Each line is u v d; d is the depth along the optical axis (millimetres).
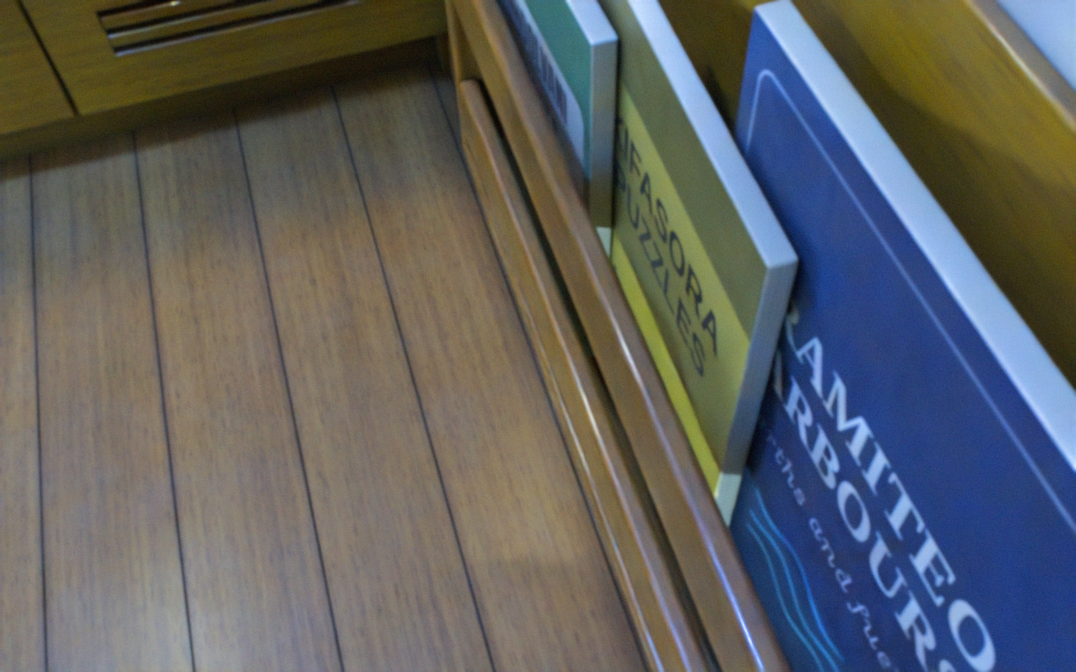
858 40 320
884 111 316
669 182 407
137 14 1056
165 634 879
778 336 362
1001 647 280
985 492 267
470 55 637
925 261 265
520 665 852
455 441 971
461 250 1100
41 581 911
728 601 341
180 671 861
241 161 1188
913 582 321
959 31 270
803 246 333
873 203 282
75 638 881
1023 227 265
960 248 264
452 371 1015
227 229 1131
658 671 499
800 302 347
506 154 663
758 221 338
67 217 1151
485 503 935
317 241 1116
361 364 1024
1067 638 249
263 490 952
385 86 1247
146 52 1091
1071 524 235
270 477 959
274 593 896
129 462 974
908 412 295
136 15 1056
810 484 382
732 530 495
